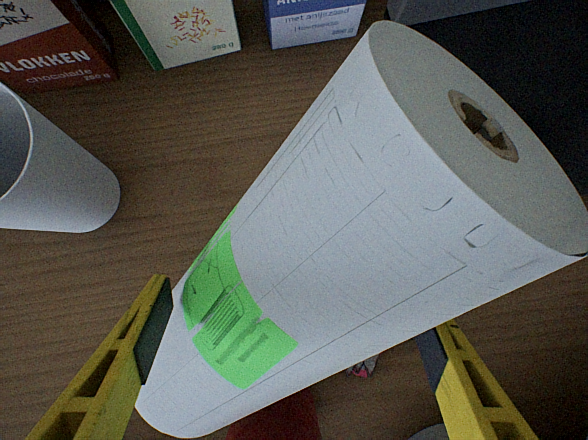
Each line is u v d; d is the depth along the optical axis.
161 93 0.315
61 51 0.268
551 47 0.318
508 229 0.057
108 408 0.084
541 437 0.285
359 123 0.065
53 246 0.292
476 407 0.087
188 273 0.131
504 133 0.085
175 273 0.293
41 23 0.240
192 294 0.118
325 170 0.071
